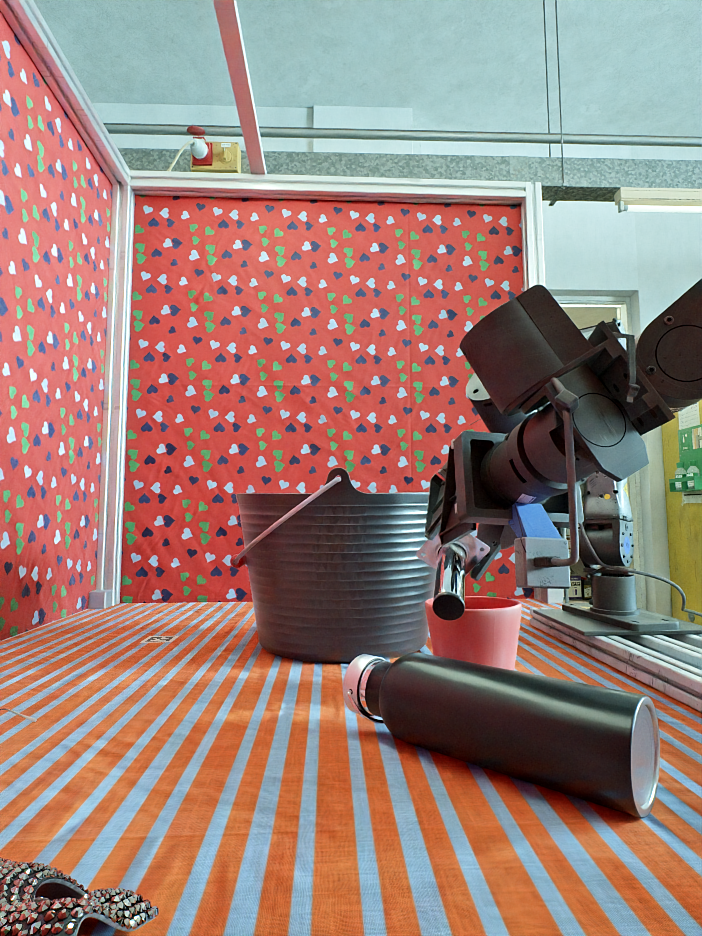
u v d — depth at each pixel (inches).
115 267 50.98
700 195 101.62
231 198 53.79
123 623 39.82
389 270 53.93
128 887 11.13
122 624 39.43
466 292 54.13
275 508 28.39
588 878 11.35
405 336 53.37
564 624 31.70
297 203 54.10
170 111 148.44
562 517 17.13
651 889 11.00
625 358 13.49
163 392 51.61
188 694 23.48
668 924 10.05
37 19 35.67
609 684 24.67
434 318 53.70
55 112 40.91
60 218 41.69
